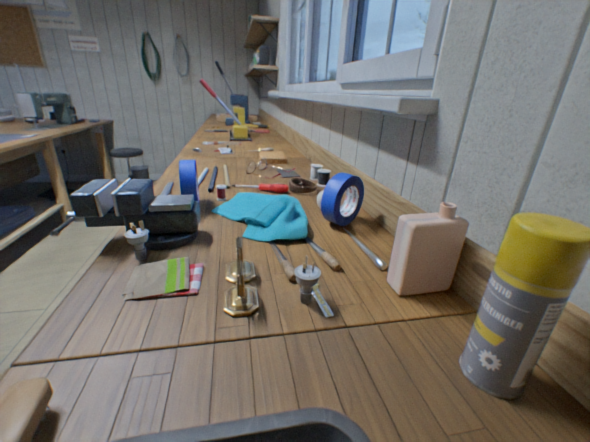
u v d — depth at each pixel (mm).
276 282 506
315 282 435
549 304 273
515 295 285
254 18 2160
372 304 462
